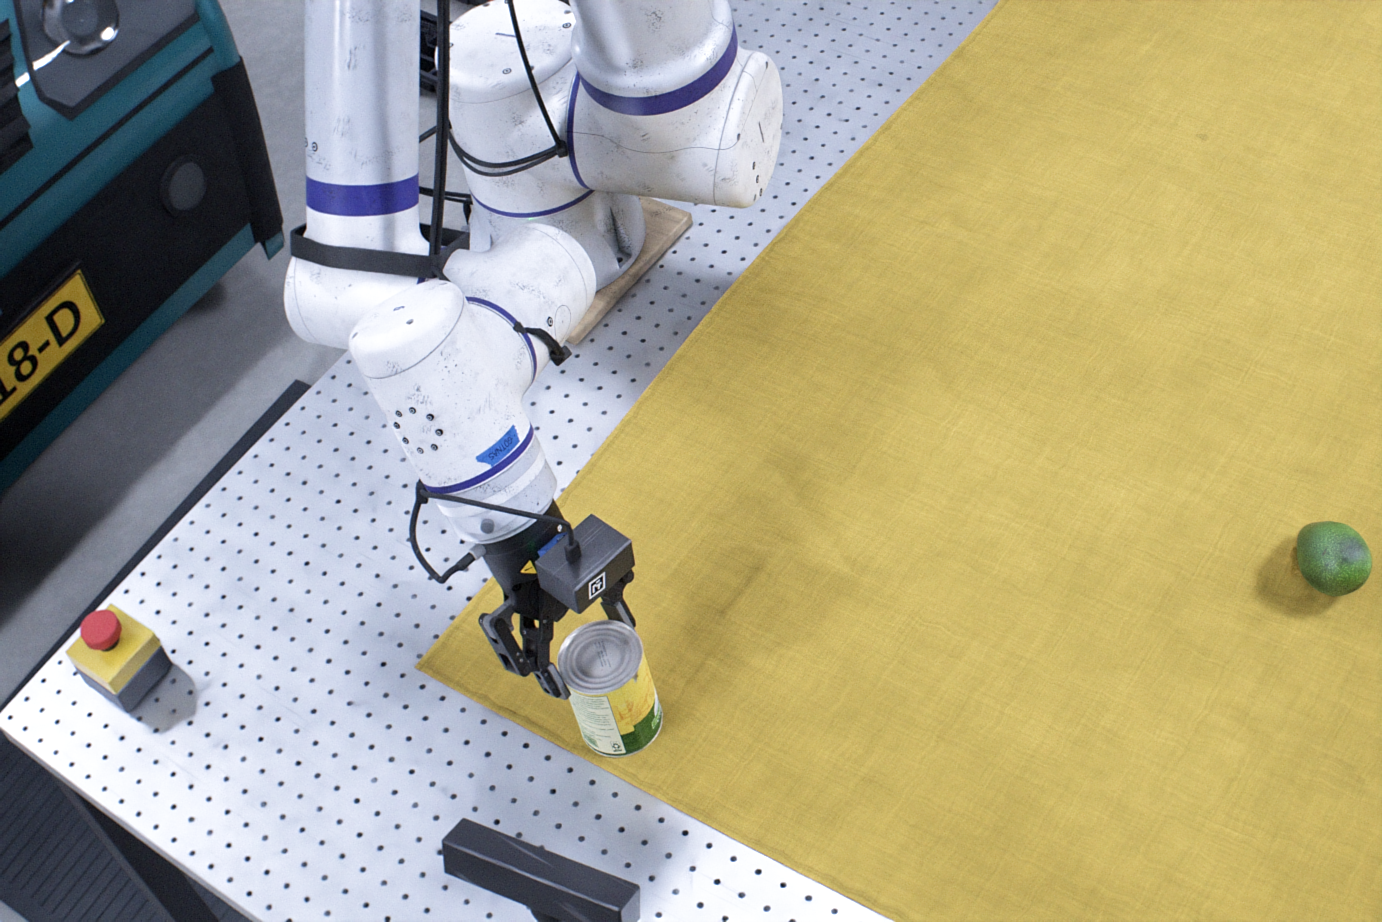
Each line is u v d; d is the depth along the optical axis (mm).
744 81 1758
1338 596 1664
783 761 1569
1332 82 2176
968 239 2008
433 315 1356
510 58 1777
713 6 1705
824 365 1888
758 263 1995
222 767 1574
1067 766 1556
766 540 1735
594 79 1691
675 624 1672
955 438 1814
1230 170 2071
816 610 1678
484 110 1777
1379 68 2193
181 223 2717
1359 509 1733
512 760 1577
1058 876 1484
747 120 1773
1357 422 1807
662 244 2004
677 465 1803
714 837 1520
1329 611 1654
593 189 1849
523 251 1508
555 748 1585
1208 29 2254
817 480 1783
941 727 1587
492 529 1411
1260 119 2132
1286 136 2109
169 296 2742
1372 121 2124
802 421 1836
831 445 1813
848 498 1766
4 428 2505
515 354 1435
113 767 1574
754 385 1872
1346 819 1506
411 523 1430
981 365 1879
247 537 1758
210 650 1664
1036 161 2093
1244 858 1487
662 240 2006
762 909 1473
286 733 1599
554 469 1806
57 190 2484
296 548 1747
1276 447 1790
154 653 1624
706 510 1763
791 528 1743
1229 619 1653
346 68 1429
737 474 1792
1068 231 2011
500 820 1535
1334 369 1857
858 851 1506
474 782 1562
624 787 1556
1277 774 1540
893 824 1523
